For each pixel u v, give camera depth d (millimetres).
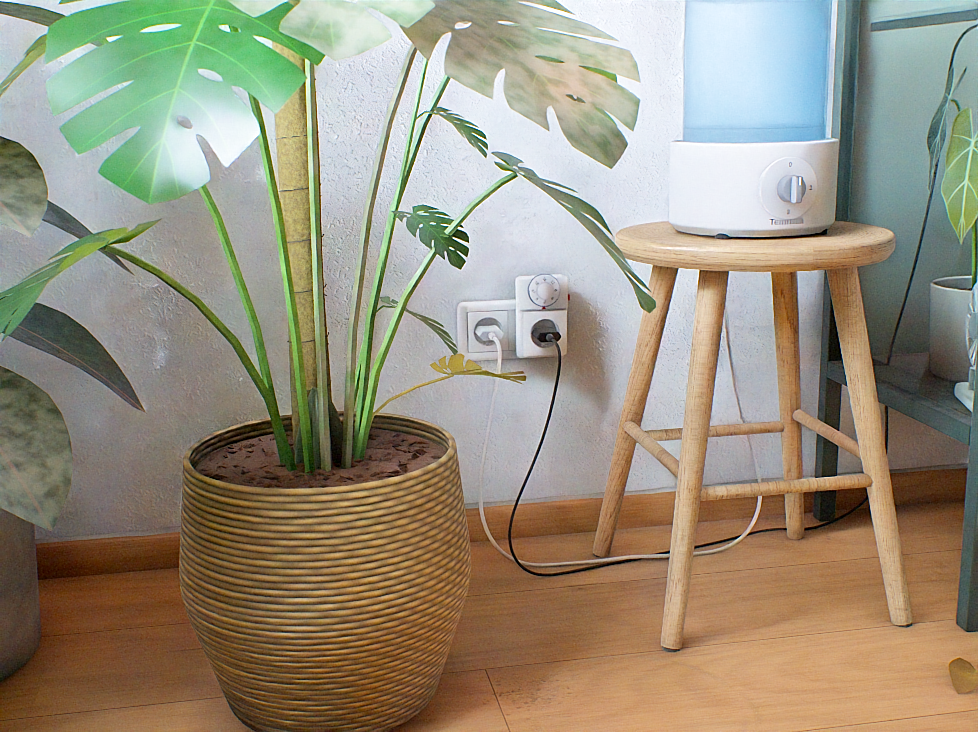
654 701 1193
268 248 1505
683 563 1290
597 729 1143
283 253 1041
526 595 1454
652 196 1583
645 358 1464
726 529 1660
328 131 1486
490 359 1583
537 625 1371
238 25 855
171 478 1548
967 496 1312
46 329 1264
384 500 1054
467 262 1556
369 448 1208
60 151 1433
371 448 1208
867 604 1409
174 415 1530
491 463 1626
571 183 1559
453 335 1575
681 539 1289
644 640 1327
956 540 1603
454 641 1334
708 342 1276
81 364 1239
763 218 1267
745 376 1667
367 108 1488
